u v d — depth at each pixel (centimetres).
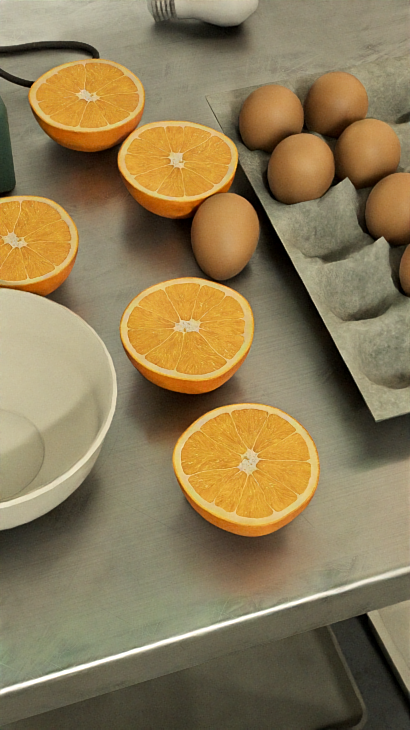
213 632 65.4
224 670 132.2
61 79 86.9
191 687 130.9
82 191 85.3
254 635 67.3
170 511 69.5
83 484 70.5
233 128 86.5
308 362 76.5
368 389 71.9
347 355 73.6
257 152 84.3
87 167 86.9
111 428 73.0
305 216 81.5
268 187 84.3
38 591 66.2
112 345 76.9
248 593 66.5
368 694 131.0
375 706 130.2
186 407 74.1
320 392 75.0
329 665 132.4
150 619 65.4
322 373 76.0
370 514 69.8
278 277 80.8
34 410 72.3
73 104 85.3
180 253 81.9
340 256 81.0
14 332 72.3
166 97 91.8
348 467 71.7
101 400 68.6
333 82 84.1
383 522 69.5
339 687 130.9
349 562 67.8
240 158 83.9
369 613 130.0
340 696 130.5
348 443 72.8
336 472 71.5
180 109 91.0
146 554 67.8
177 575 67.1
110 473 71.0
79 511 69.4
